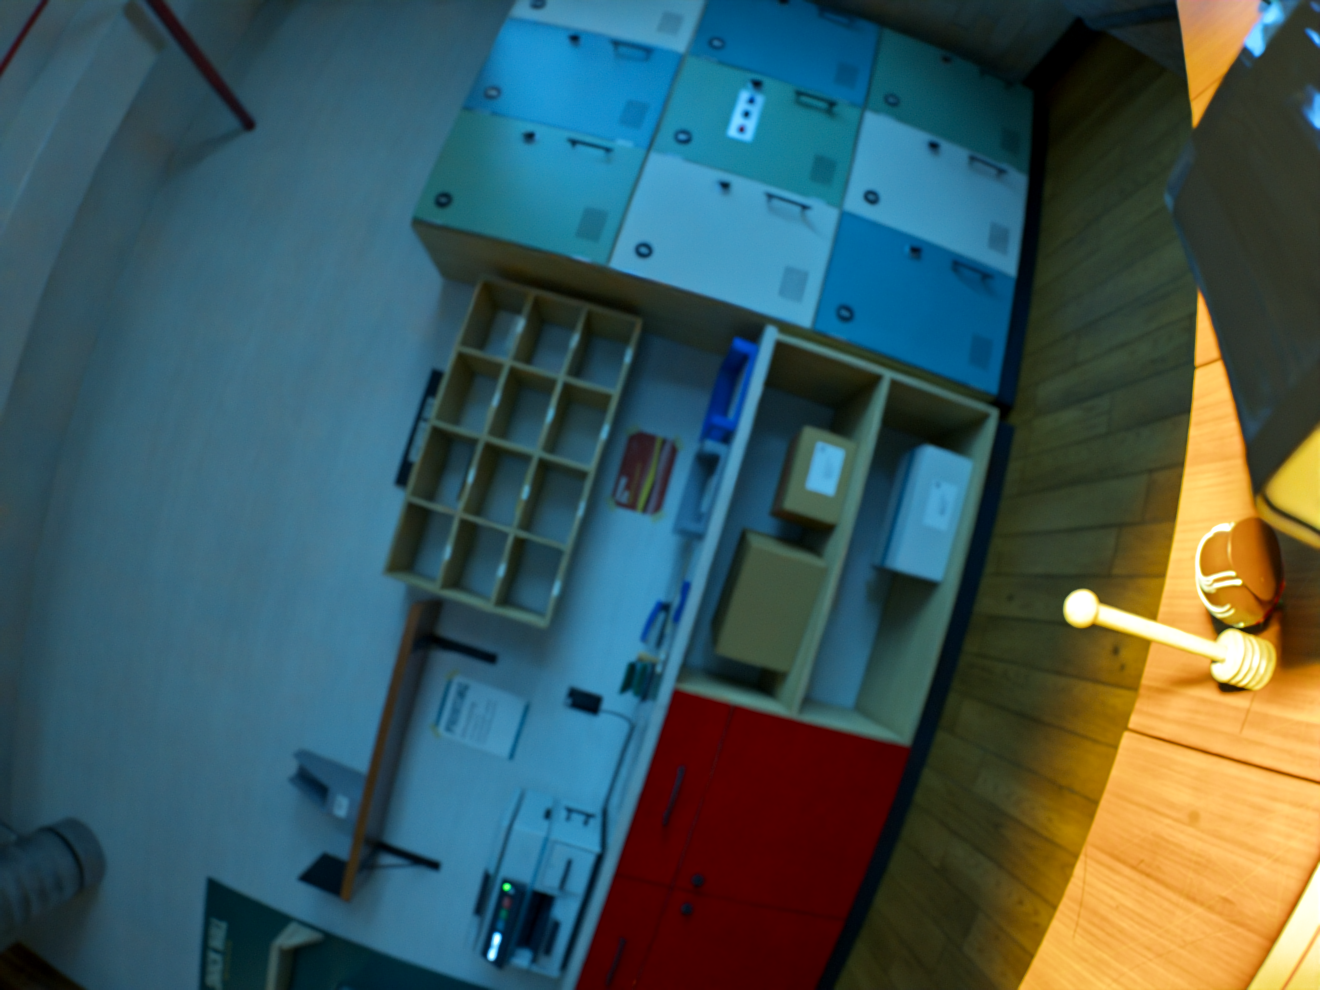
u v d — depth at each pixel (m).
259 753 2.502
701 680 2.275
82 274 2.366
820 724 2.056
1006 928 1.371
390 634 2.563
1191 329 1.364
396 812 2.510
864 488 2.639
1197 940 0.212
